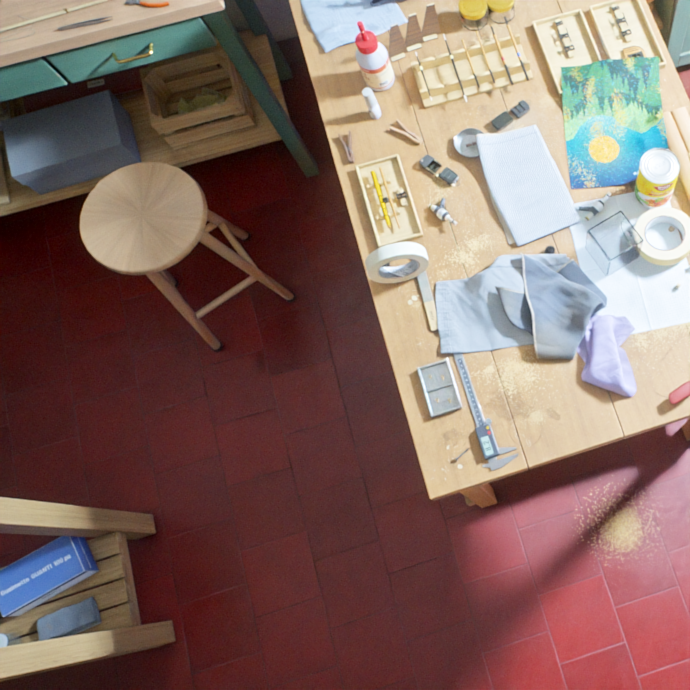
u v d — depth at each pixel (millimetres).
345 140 1466
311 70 1509
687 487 2142
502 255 1382
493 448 1291
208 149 2177
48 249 2330
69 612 1837
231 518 2111
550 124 1478
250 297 2290
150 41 1687
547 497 2132
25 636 2023
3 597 1802
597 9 1547
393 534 2102
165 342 2250
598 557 2088
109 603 1857
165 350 2243
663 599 2058
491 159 1438
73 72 1700
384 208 1405
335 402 2203
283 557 2083
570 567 2080
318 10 1539
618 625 2040
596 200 1433
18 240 2337
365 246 1405
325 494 2130
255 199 2380
